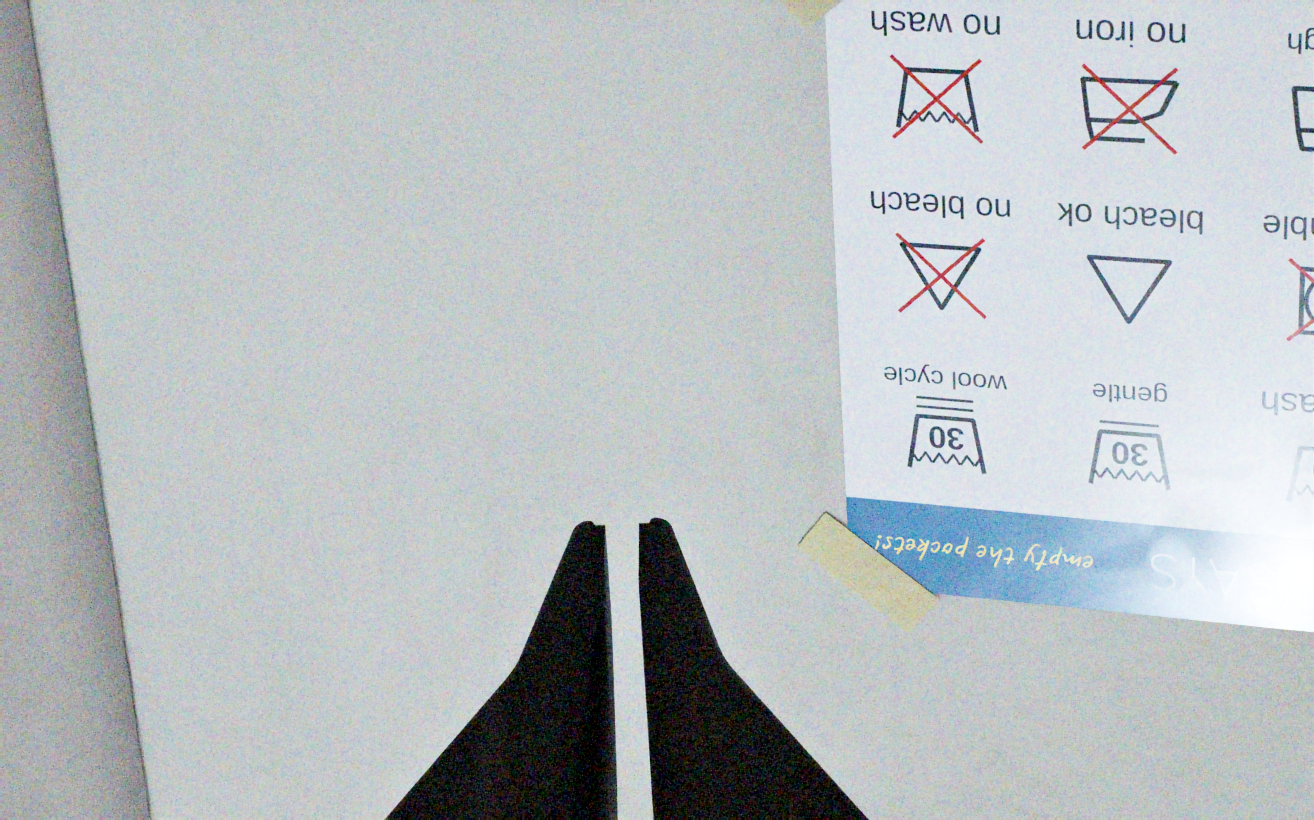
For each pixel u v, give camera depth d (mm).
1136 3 855
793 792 248
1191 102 862
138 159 987
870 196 908
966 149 891
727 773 251
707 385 956
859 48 889
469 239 960
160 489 1043
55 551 1021
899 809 1002
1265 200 868
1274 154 861
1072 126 877
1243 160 865
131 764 1088
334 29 943
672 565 284
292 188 973
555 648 271
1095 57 866
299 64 953
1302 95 851
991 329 914
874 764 998
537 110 933
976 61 878
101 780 1068
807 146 909
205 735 1084
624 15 909
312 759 1073
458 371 983
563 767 254
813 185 914
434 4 928
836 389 942
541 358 971
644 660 279
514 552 1007
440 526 1012
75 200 1002
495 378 980
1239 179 868
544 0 916
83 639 1046
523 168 943
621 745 1027
